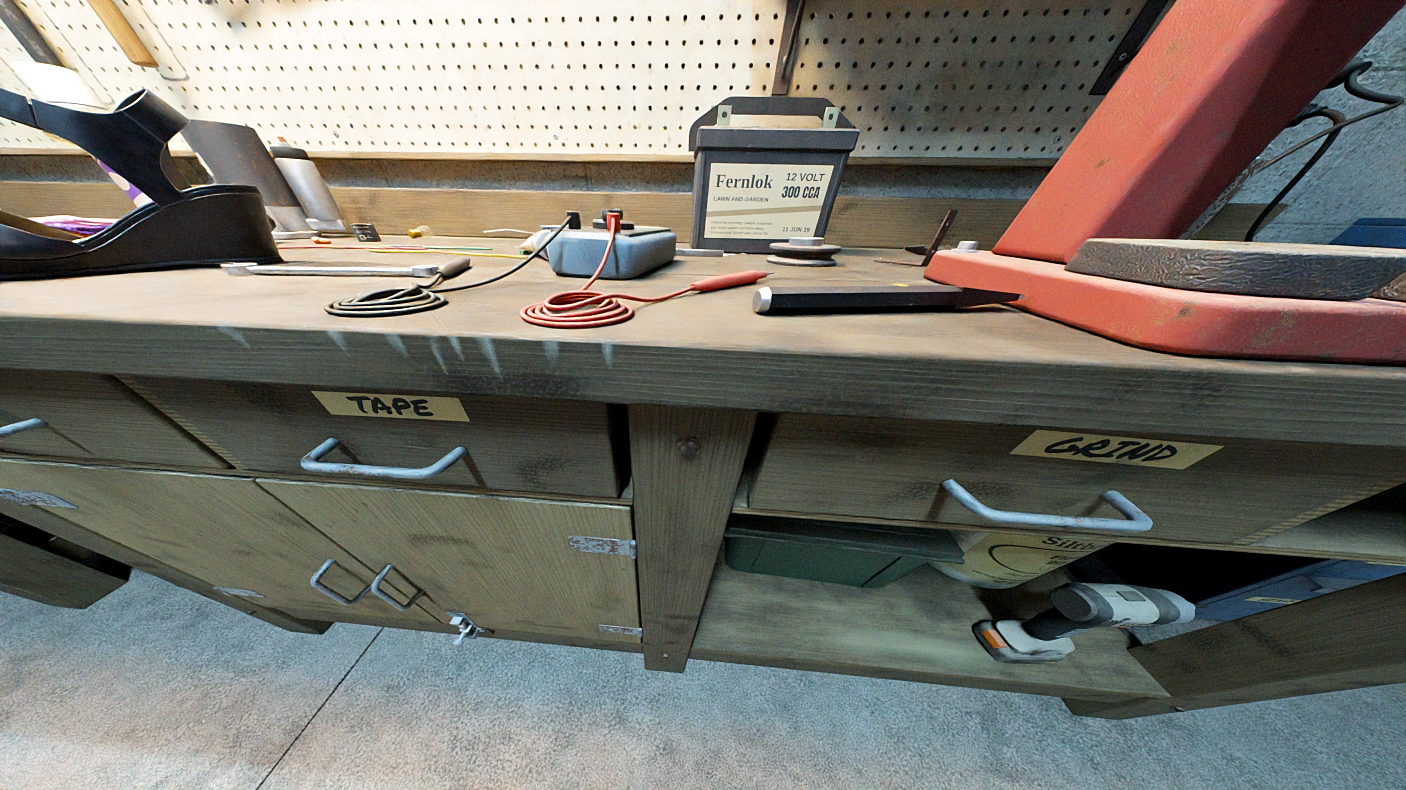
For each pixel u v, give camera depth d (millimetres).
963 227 618
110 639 801
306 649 791
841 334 176
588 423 242
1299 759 659
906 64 501
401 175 674
